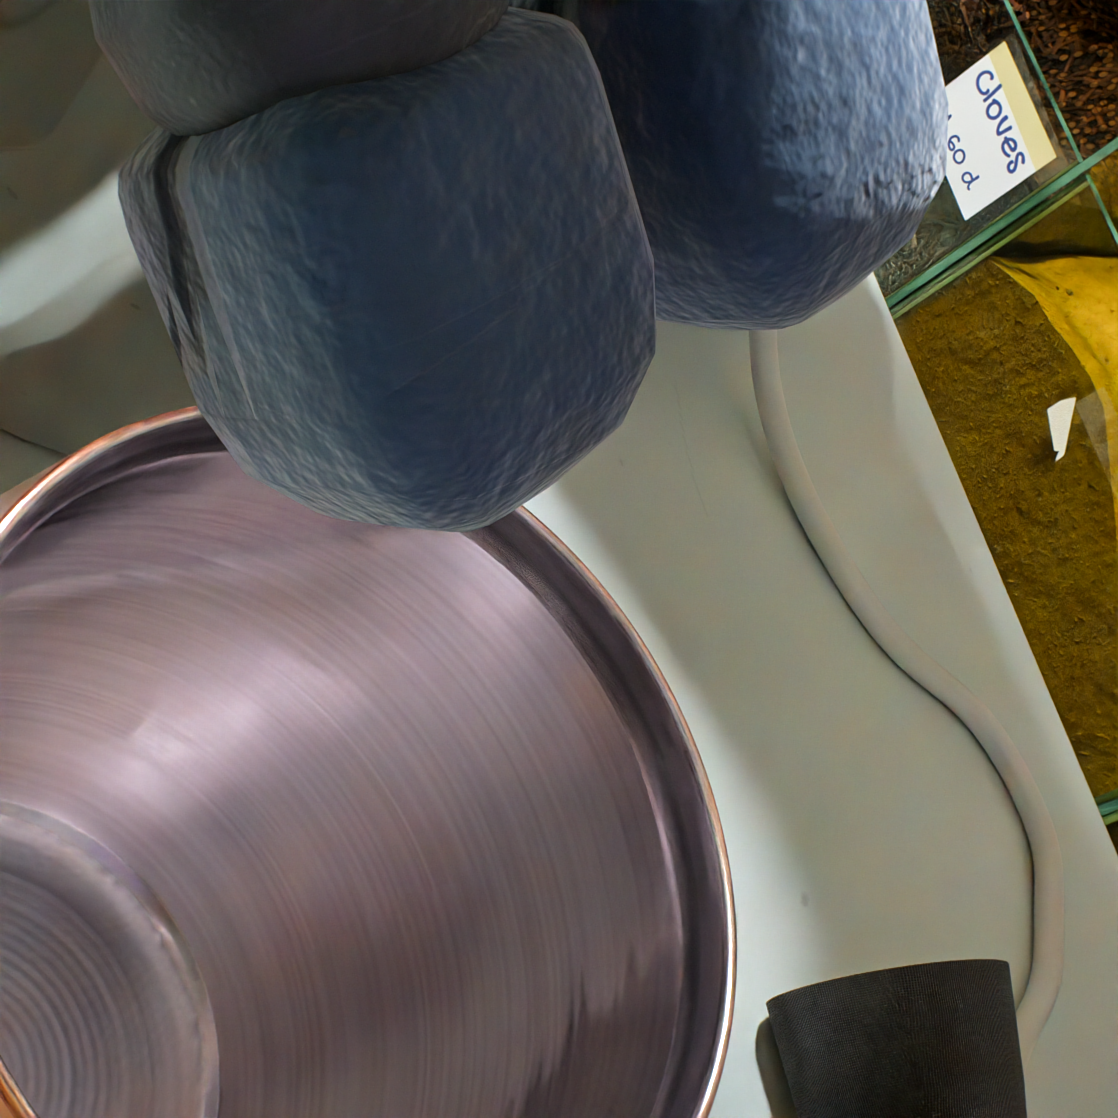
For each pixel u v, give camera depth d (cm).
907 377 43.8
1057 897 37.2
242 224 5.8
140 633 21.1
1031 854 38.3
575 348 6.2
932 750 37.8
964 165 88.5
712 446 37.7
